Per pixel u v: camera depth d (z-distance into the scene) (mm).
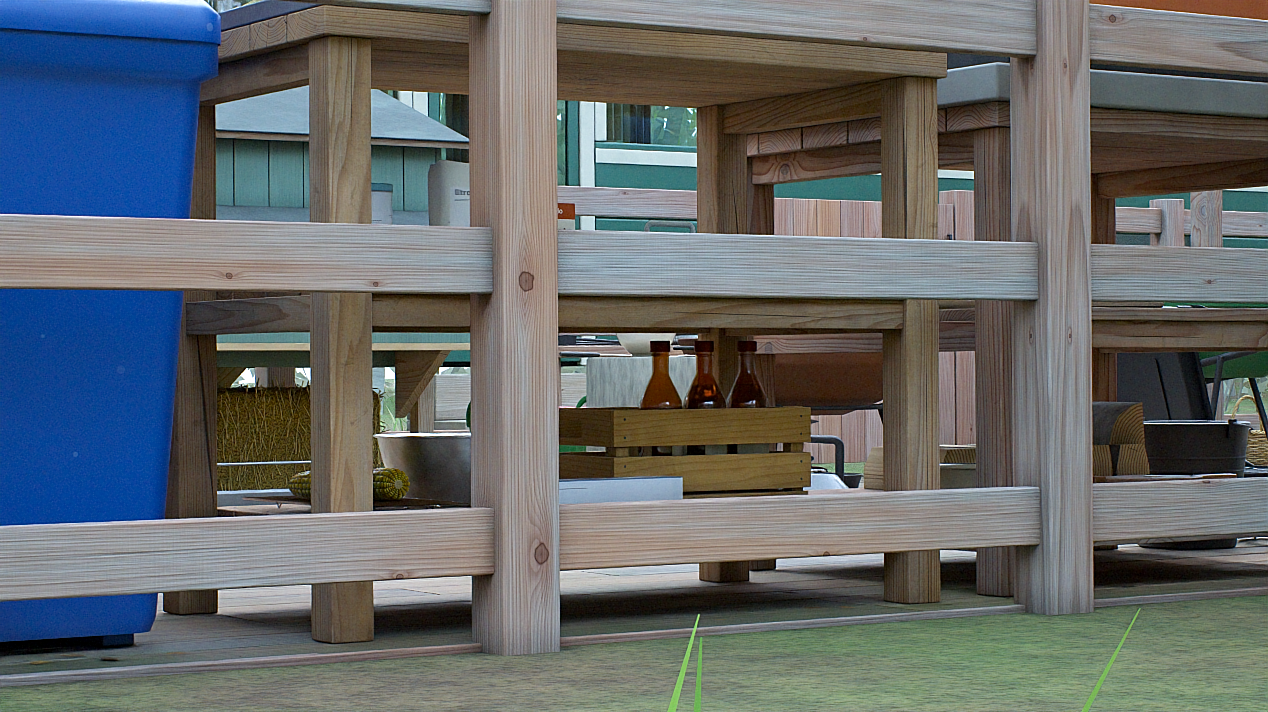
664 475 4137
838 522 3890
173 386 3583
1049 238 4087
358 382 3625
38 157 3457
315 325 3641
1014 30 4084
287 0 3443
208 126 4069
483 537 3563
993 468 4281
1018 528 4079
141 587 3296
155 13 3522
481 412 3600
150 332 3551
